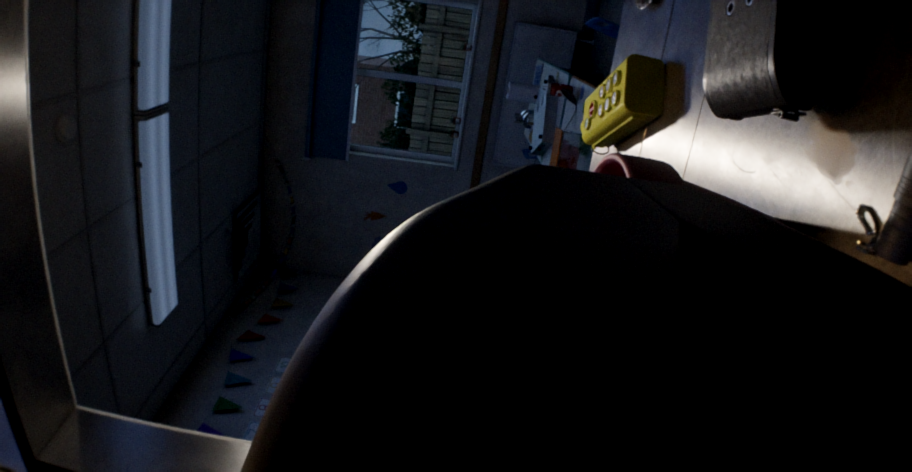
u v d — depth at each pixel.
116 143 2.316
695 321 0.058
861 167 0.275
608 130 0.652
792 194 0.340
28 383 0.632
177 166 3.015
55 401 0.698
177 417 3.039
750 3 0.302
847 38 0.292
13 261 0.594
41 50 1.666
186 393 3.253
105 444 0.706
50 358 0.686
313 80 4.349
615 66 0.764
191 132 3.141
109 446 0.705
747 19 0.305
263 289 4.637
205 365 3.551
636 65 0.580
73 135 1.904
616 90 0.594
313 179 4.758
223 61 3.458
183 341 3.364
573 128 2.659
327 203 4.842
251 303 4.395
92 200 2.175
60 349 0.713
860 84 0.279
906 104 0.242
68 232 2.014
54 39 1.729
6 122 0.550
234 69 3.681
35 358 0.649
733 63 0.320
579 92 2.621
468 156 4.729
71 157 1.974
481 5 4.264
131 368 2.665
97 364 2.312
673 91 0.555
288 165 4.704
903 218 0.220
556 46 4.293
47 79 1.736
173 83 2.800
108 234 2.344
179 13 2.712
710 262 0.056
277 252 4.999
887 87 0.257
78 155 2.023
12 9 0.519
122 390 2.570
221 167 3.726
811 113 0.326
